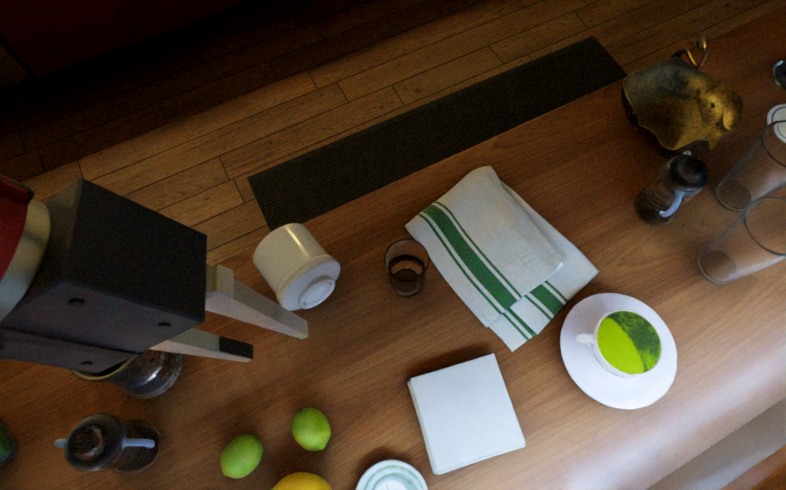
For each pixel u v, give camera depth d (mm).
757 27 1035
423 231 824
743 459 581
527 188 874
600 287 801
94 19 1787
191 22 1972
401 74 2012
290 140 1878
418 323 774
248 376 739
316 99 1958
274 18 2133
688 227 845
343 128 1902
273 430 709
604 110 944
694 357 756
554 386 737
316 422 672
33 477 682
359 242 829
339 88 1981
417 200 862
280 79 1998
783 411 672
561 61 2044
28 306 229
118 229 249
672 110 935
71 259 222
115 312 247
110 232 244
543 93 1973
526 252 816
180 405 722
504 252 817
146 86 1978
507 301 782
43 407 719
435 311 782
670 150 828
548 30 2118
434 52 2062
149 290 250
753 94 963
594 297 771
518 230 823
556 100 1962
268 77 2001
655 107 940
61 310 237
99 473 684
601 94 960
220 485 680
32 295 224
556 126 928
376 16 2143
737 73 984
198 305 273
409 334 767
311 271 704
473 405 704
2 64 1750
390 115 1929
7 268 215
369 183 1799
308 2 2174
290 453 697
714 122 887
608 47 2082
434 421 694
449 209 836
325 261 716
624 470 691
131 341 278
